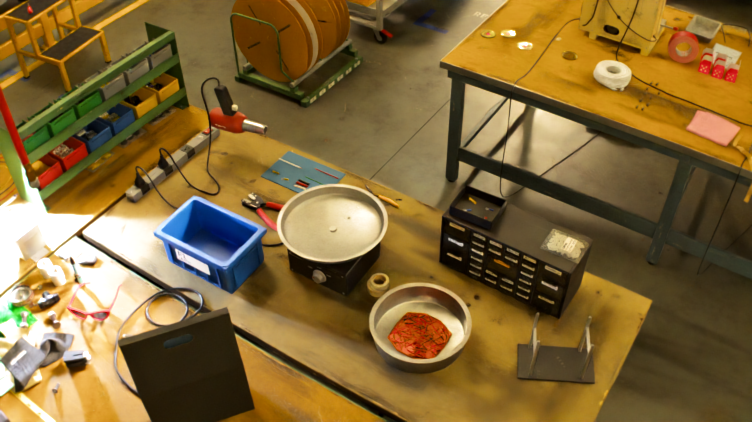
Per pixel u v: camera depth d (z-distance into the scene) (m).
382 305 2.152
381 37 4.956
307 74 4.493
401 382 2.019
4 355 2.060
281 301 2.238
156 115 2.845
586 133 4.248
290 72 4.430
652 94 3.228
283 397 1.987
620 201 3.818
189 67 4.842
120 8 5.515
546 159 4.078
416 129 4.293
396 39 5.046
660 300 3.319
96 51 5.046
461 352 2.089
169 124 2.911
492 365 2.053
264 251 2.393
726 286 3.366
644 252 3.545
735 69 3.257
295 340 2.130
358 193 2.313
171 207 2.553
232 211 2.534
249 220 2.285
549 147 4.156
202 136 2.788
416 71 4.745
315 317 2.191
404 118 4.373
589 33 3.624
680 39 3.349
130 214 2.530
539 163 4.054
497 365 2.053
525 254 2.089
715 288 3.360
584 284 2.264
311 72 4.520
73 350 2.056
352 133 4.274
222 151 2.776
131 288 2.280
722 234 3.622
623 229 3.665
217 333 1.737
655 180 3.937
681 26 3.692
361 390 2.002
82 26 4.823
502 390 1.991
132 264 2.367
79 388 2.003
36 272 2.331
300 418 1.938
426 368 2.016
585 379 1.999
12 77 4.841
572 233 2.139
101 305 2.229
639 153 4.109
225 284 2.226
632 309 2.185
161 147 2.803
